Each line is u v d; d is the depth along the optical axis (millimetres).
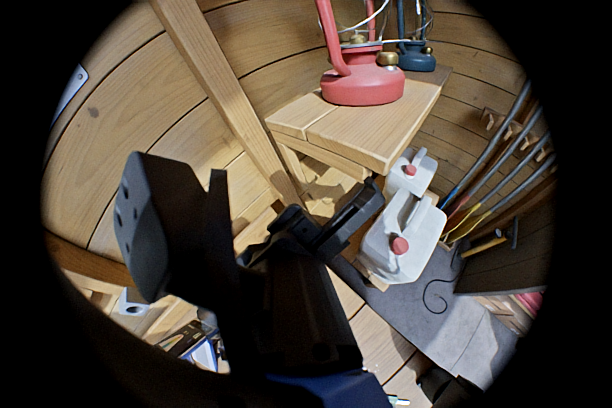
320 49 251
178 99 159
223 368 202
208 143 239
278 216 96
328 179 615
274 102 279
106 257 153
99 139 92
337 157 155
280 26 173
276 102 282
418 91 154
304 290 53
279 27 173
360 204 81
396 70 122
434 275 768
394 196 423
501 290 264
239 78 211
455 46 235
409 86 169
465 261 700
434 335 545
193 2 55
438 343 499
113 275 149
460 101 399
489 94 250
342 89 146
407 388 106
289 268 64
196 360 211
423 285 768
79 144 67
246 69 200
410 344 154
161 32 77
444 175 762
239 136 228
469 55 215
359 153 120
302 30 198
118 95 87
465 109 400
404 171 488
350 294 246
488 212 446
